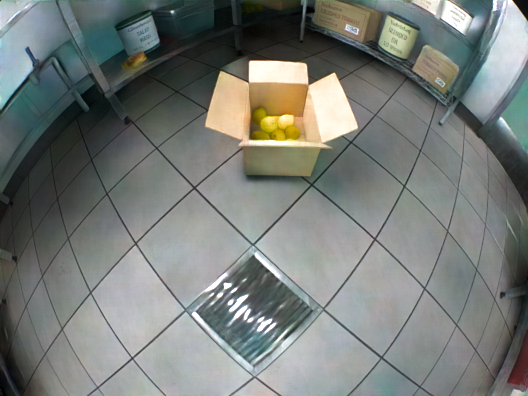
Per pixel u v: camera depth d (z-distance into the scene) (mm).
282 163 660
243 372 488
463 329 448
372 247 622
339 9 805
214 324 597
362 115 861
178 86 988
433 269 573
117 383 439
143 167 771
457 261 570
